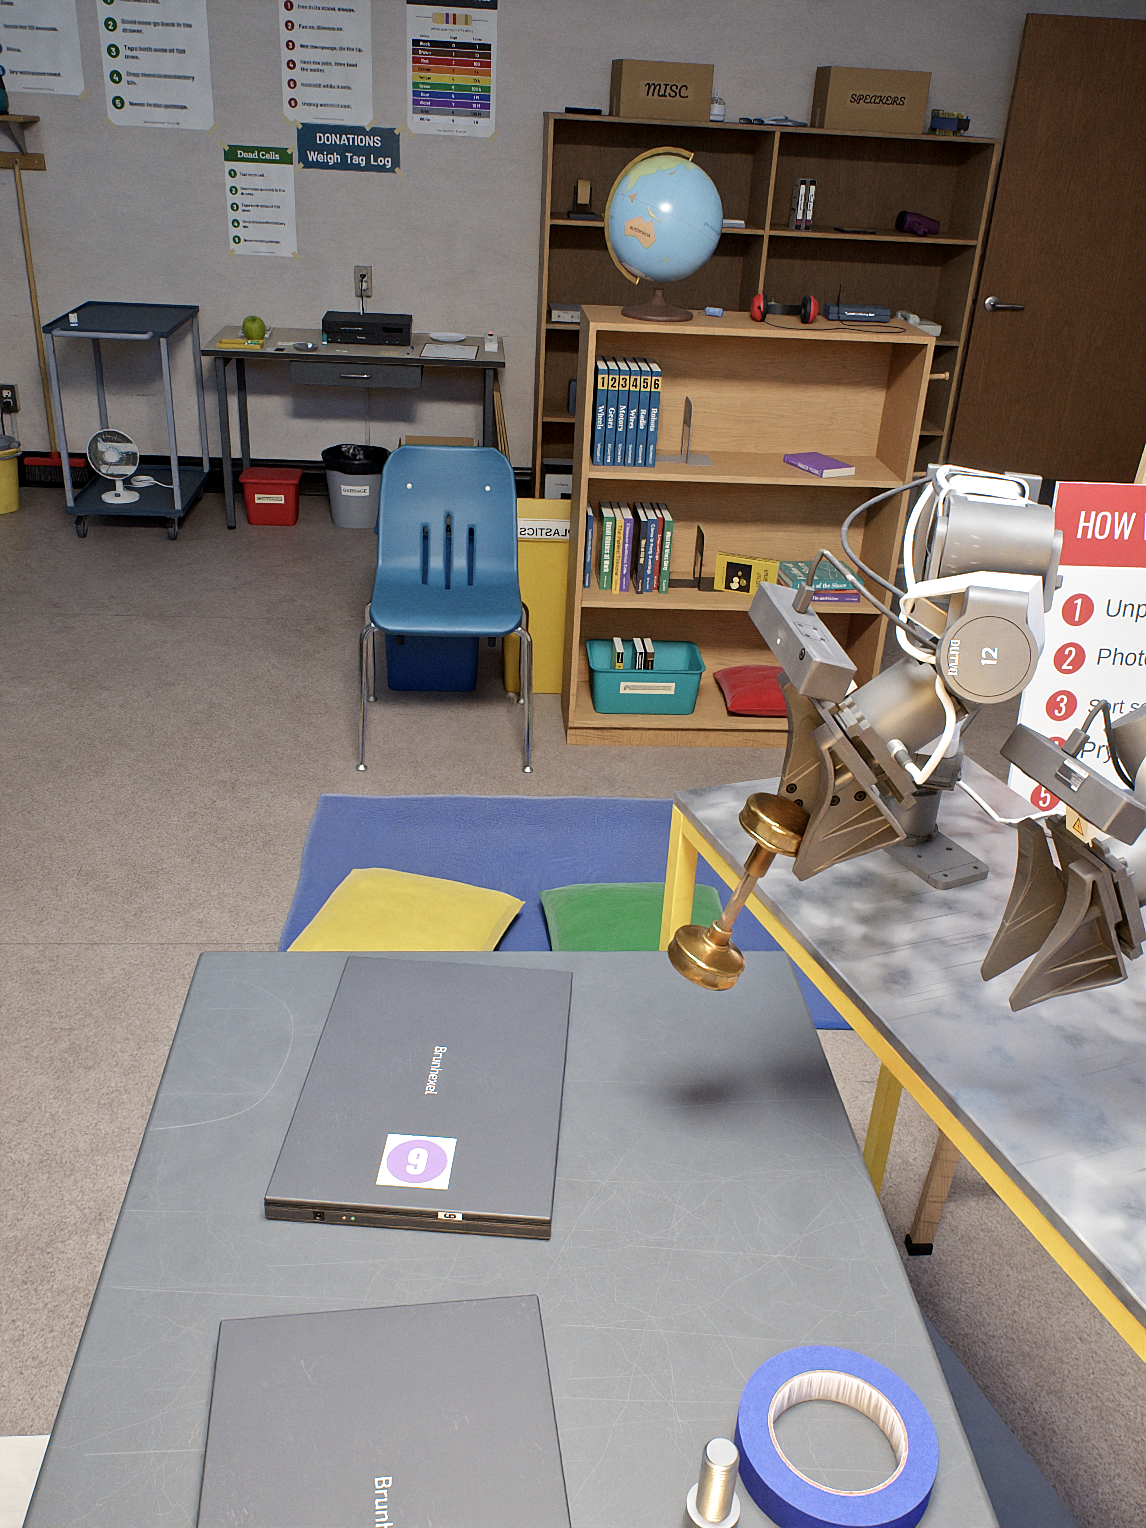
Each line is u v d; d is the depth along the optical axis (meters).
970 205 5.470
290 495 5.552
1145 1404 1.979
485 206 5.557
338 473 5.520
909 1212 2.300
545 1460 0.744
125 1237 0.897
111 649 4.334
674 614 4.004
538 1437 0.757
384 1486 0.725
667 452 3.734
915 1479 0.742
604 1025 1.128
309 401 5.873
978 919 1.272
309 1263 0.885
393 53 5.270
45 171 5.371
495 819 3.446
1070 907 0.893
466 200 5.541
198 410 5.854
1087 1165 0.980
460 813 3.463
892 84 5.143
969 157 5.487
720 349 3.649
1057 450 5.935
